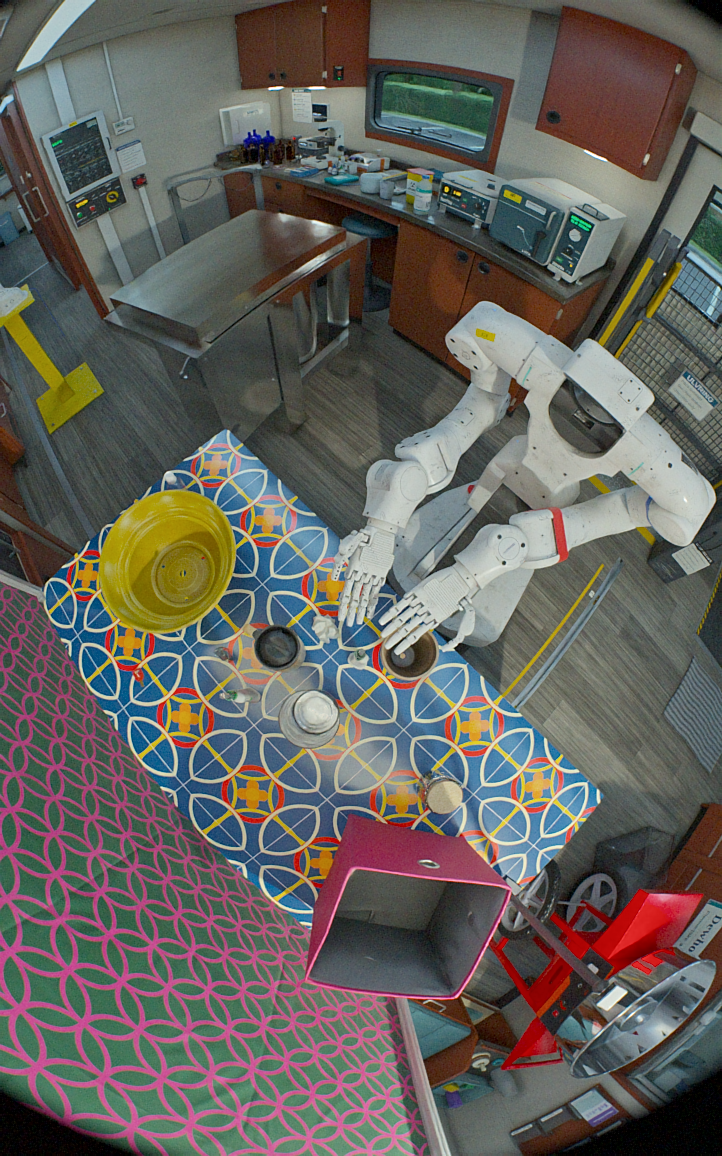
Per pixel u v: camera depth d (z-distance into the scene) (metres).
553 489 0.704
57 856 0.326
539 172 1.167
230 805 0.721
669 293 1.095
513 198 1.028
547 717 1.504
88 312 2.453
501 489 0.900
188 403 1.447
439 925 0.559
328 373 2.127
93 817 0.462
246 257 1.167
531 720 1.502
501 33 0.526
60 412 2.051
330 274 1.506
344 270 1.448
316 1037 0.272
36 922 0.201
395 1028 0.364
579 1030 0.306
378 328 2.278
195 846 0.629
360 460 1.924
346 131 1.601
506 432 2.008
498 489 0.902
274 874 0.664
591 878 1.124
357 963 0.449
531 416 0.607
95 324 2.381
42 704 0.578
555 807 0.712
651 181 0.803
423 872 0.467
